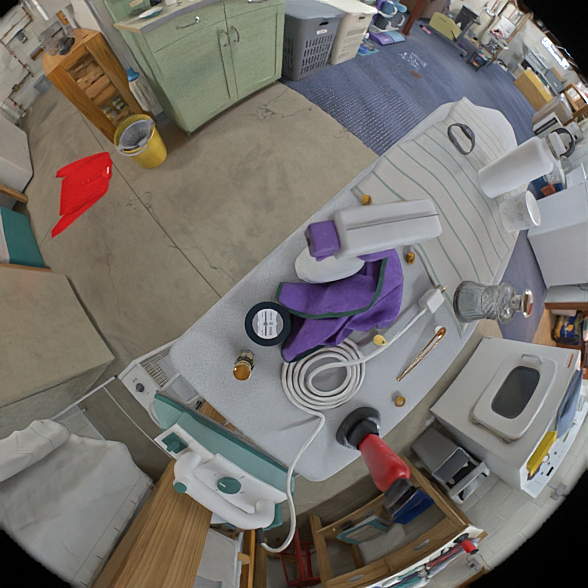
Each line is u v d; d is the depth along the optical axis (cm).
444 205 34.2
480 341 120.0
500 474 47.8
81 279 122.8
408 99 134.2
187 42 61.4
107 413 115.8
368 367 32.2
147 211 126.0
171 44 57.6
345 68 136.0
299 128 130.4
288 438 31.3
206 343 32.4
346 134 130.3
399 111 132.7
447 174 34.7
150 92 86.2
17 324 59.8
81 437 30.2
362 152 129.3
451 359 32.1
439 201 34.2
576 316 82.7
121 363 119.0
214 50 75.2
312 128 130.5
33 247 118.4
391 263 26.5
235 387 32.0
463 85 140.3
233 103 130.2
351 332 31.6
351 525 81.8
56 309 93.0
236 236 124.9
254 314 29.5
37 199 127.9
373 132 130.4
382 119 131.6
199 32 59.4
